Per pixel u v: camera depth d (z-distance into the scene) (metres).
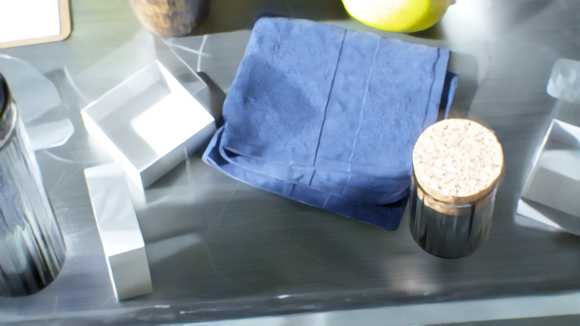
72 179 1.171
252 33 1.213
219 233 1.143
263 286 1.120
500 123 1.182
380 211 1.140
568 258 1.122
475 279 1.117
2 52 1.232
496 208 1.145
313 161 1.154
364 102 1.178
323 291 1.116
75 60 1.226
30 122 1.198
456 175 1.046
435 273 1.120
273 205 1.153
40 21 1.241
